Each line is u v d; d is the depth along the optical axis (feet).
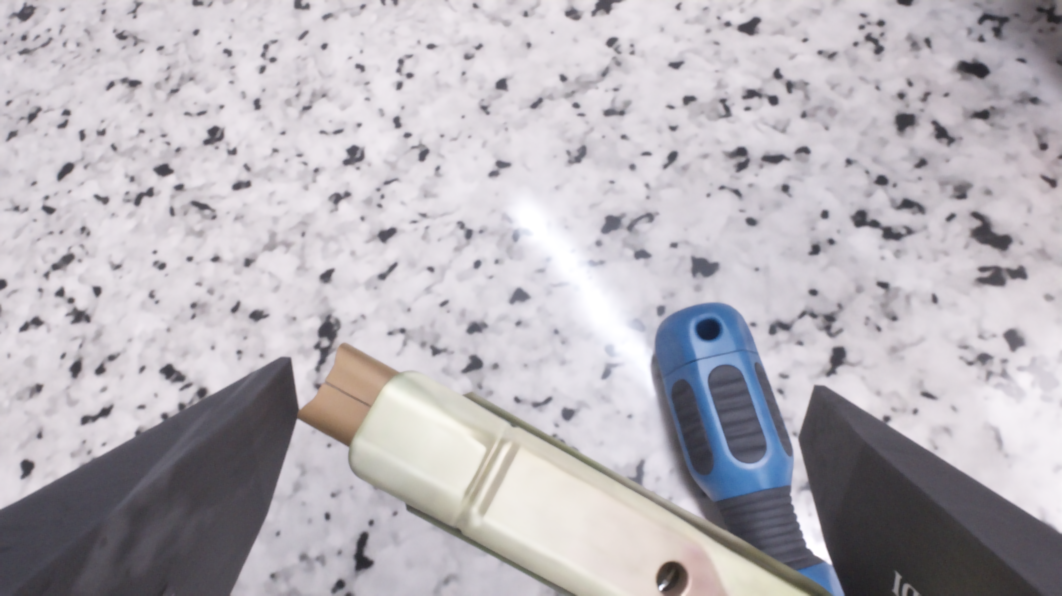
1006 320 0.735
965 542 0.211
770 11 0.923
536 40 0.956
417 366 0.802
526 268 0.830
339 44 1.000
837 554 0.280
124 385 0.842
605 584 0.233
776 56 0.895
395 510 0.744
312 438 0.786
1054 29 0.857
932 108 0.839
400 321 0.826
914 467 0.243
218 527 0.258
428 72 0.960
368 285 0.849
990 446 0.692
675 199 0.838
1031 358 0.718
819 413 0.301
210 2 1.066
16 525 0.194
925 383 0.722
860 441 0.263
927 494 0.227
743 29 0.918
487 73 0.946
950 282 0.758
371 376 0.315
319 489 0.763
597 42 0.941
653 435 0.738
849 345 0.746
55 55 1.066
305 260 0.874
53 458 0.818
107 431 0.822
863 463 0.261
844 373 0.736
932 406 0.713
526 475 0.232
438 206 0.878
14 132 1.018
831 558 0.284
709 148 0.858
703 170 0.848
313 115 0.958
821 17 0.909
